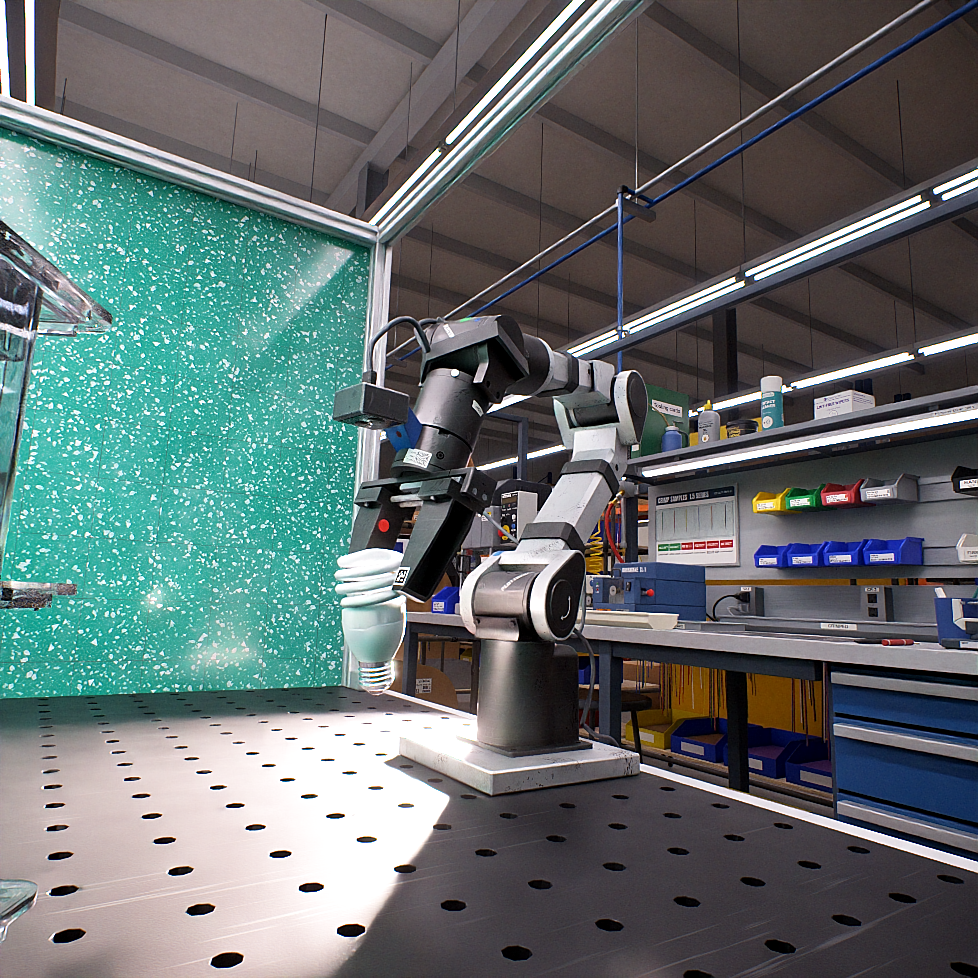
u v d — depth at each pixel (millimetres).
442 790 516
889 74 6523
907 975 274
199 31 6307
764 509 2249
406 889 338
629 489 2919
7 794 468
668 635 1860
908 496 1944
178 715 788
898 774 1404
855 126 7233
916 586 1965
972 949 297
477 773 520
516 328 585
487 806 480
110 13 6144
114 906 309
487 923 305
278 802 472
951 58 6311
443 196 1060
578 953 282
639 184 8356
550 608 586
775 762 3273
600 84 6776
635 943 292
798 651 1541
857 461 2144
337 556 1126
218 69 6682
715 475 2600
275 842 396
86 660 917
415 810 465
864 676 1455
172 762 572
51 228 955
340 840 403
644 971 270
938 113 7005
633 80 6710
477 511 506
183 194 1059
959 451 1906
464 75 6126
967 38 5847
